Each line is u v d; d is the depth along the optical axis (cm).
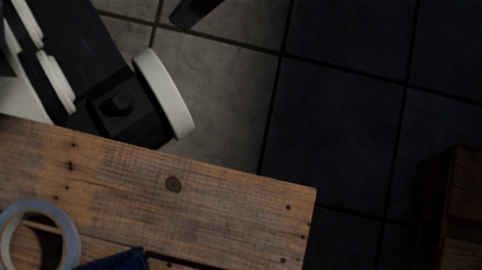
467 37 192.8
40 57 125.5
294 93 188.3
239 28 190.3
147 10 190.0
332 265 181.9
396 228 184.0
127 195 100.4
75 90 168.6
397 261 182.7
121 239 99.4
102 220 99.7
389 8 193.1
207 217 100.4
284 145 186.1
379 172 186.0
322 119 187.5
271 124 186.8
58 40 170.2
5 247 96.6
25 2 160.9
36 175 100.3
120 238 99.4
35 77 122.4
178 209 100.4
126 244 99.3
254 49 189.8
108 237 99.4
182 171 101.2
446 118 189.1
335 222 183.6
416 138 187.9
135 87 164.9
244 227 100.4
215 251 99.7
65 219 95.0
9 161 100.4
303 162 185.6
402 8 193.3
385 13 192.8
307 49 190.3
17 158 100.5
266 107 187.4
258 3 191.6
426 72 190.8
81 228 99.4
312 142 186.5
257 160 185.2
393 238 183.5
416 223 184.4
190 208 100.5
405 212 184.7
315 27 191.3
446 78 190.8
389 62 190.7
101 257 98.9
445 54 191.8
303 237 100.5
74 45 170.2
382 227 184.1
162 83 166.6
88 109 165.8
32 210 95.0
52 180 100.3
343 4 192.6
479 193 156.8
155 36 189.0
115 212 100.0
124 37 188.7
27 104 121.1
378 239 183.5
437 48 192.0
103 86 166.6
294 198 101.3
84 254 98.8
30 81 122.1
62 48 170.0
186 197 100.7
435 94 190.1
